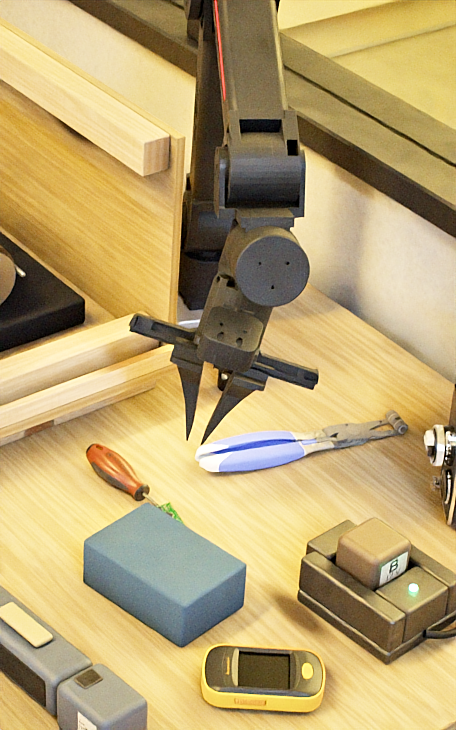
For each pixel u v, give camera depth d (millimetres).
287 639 1559
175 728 1463
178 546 1575
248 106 1588
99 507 1692
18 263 1879
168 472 1743
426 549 1670
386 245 1947
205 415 1823
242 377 1617
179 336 1633
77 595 1589
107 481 1713
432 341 1936
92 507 1692
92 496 1705
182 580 1538
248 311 1596
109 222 1811
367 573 1547
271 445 1784
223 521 1687
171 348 1787
